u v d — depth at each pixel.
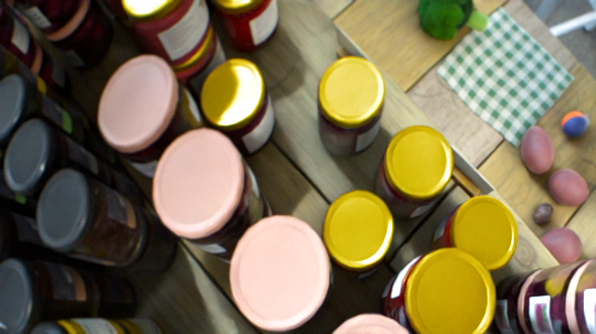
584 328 0.371
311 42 0.540
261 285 0.333
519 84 0.910
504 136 0.904
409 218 0.562
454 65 0.878
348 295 0.562
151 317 0.506
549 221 0.930
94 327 0.330
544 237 0.891
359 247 0.460
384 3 0.843
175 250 0.499
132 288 0.489
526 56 0.912
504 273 0.604
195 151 0.317
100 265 0.469
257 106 0.432
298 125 0.541
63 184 0.268
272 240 0.334
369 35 0.839
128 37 0.476
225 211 0.324
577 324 0.380
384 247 0.465
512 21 0.903
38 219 0.263
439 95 0.874
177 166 0.314
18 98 0.249
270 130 0.508
